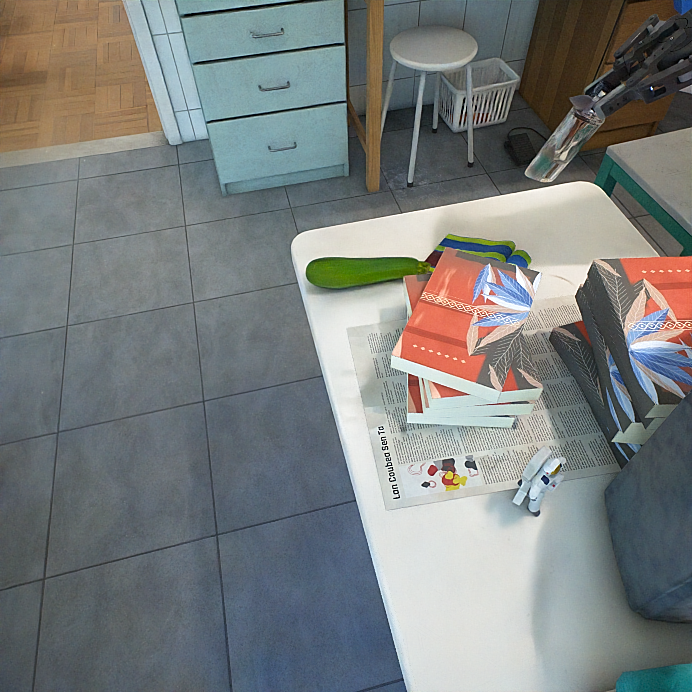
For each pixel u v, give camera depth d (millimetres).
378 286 921
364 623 1292
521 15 2451
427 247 976
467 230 1000
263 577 1359
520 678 578
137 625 1303
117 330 1851
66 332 1853
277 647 1267
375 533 671
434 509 687
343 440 753
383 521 680
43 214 2227
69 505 1485
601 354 703
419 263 908
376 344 846
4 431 1628
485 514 682
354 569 1365
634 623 607
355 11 2273
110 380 1728
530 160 2335
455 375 678
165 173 2378
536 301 891
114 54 3036
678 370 608
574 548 656
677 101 2608
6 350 1811
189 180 2345
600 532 666
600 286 697
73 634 1297
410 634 604
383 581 640
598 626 606
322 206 2220
